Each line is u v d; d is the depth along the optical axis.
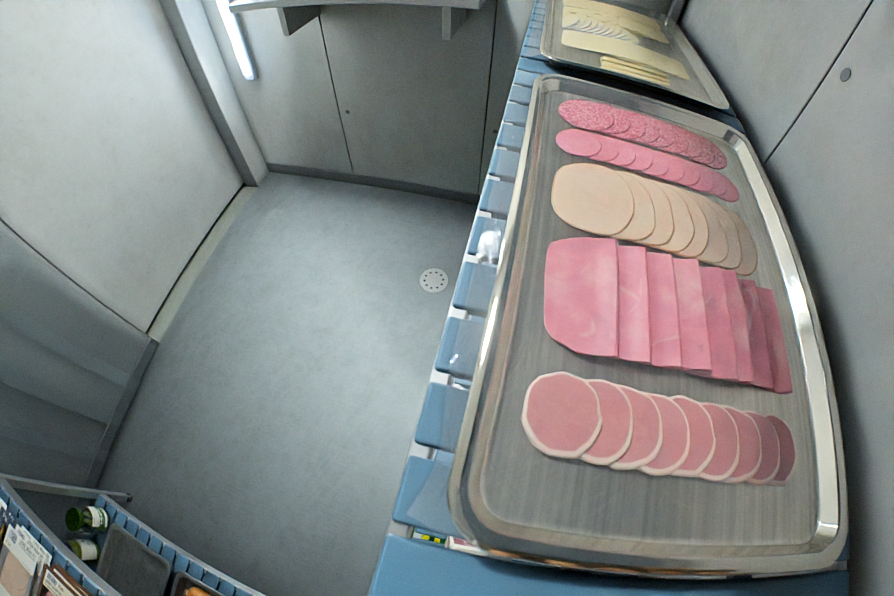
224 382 1.147
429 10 0.914
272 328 1.263
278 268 1.402
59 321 0.759
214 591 0.646
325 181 1.667
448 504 0.183
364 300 1.332
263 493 0.966
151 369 1.151
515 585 0.175
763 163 0.413
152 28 0.866
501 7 0.862
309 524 0.929
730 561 0.155
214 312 1.290
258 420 1.087
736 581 0.163
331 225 1.520
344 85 1.207
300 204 1.588
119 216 0.995
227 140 1.407
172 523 0.879
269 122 1.430
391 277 1.386
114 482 0.915
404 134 1.354
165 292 1.295
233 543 0.874
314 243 1.469
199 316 1.279
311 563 0.869
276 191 1.636
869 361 0.206
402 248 1.458
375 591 0.172
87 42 0.663
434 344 1.248
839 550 0.143
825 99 0.279
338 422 1.099
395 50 1.052
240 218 1.547
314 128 1.417
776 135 0.381
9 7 0.399
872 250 0.218
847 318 0.243
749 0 0.417
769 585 0.156
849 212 0.251
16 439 0.585
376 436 1.081
